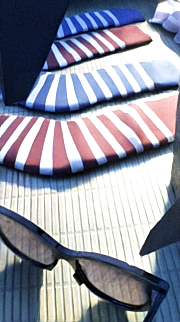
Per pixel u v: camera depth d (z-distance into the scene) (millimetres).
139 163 370
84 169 361
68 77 493
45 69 532
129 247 295
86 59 549
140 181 351
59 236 307
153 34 612
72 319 250
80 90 464
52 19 144
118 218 319
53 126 411
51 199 340
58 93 462
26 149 380
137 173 360
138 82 474
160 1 750
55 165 363
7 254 295
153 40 592
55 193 345
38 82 484
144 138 383
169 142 392
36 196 343
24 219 255
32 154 376
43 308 258
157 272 276
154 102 436
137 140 380
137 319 248
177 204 93
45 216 325
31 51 146
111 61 540
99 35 596
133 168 365
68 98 452
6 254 295
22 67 147
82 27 627
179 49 564
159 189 342
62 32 616
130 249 294
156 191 340
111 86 468
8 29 133
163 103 433
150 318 205
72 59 536
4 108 460
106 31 605
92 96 454
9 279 277
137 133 386
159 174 357
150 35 609
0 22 129
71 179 358
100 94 456
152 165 367
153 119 410
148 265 281
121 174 360
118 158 372
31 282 275
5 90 149
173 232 100
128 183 350
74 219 321
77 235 307
